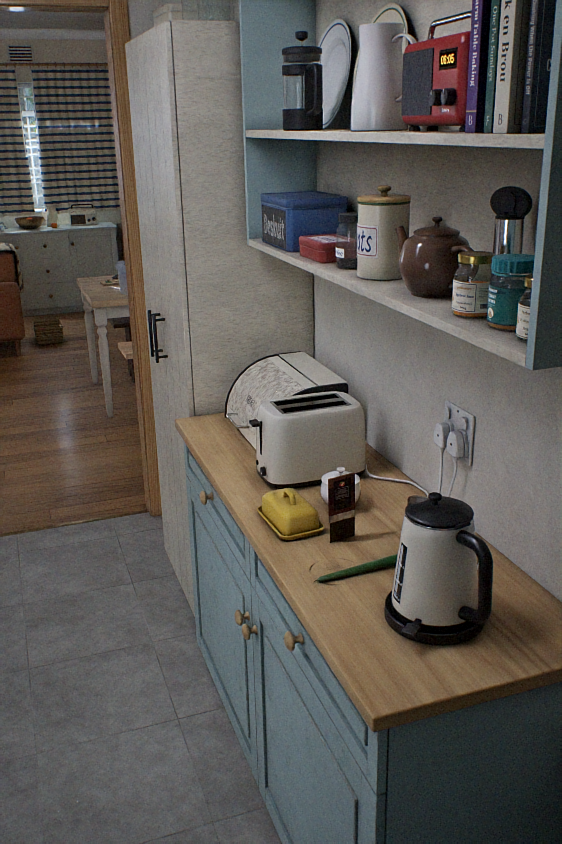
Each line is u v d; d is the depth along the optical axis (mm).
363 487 2029
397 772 1331
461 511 1407
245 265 2458
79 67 7826
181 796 2269
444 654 1392
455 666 1361
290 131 1950
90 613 3126
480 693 1307
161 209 2544
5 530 3782
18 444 4800
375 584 1605
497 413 1669
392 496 1977
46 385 5877
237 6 2912
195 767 2370
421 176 1815
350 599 1557
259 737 2081
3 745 2469
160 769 2365
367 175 2072
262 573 1846
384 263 1714
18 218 7964
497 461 1692
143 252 2958
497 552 1714
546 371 1497
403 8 1793
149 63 2423
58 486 4231
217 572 2318
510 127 1165
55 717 2582
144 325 3570
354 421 2025
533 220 1459
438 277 1516
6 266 6463
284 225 2126
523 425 1588
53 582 3344
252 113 2275
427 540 1383
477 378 1724
